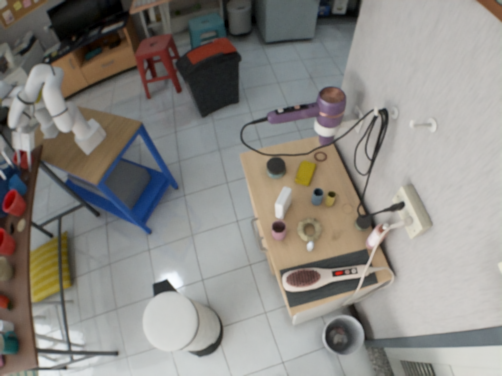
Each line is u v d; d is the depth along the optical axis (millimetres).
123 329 1382
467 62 392
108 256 1483
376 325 1318
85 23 1298
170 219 1627
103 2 1229
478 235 531
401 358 1379
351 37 2501
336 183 1010
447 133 515
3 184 687
